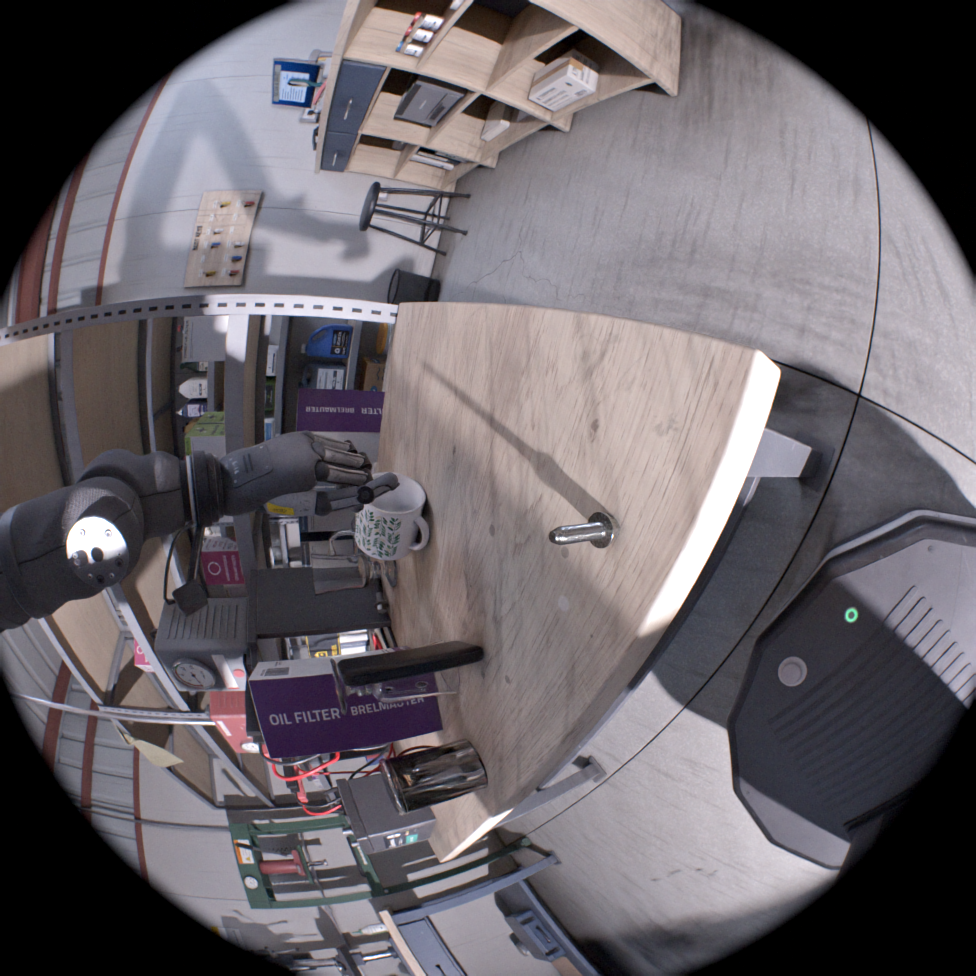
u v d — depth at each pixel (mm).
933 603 166
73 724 884
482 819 371
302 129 1263
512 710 301
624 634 194
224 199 1283
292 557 2700
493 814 342
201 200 1205
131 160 690
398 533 444
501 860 1409
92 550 111
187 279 1423
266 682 371
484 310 331
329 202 1659
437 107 932
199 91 653
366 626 664
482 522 343
